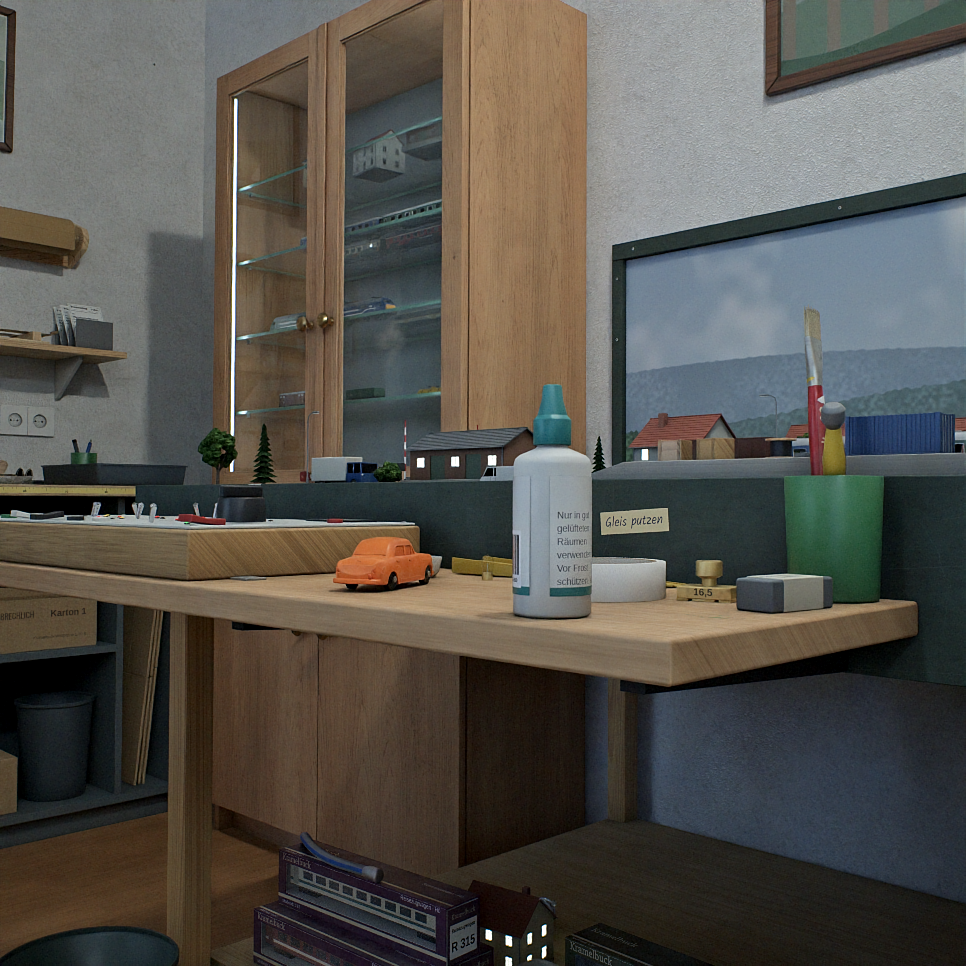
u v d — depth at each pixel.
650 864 1.922
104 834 2.648
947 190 1.801
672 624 0.586
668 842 2.047
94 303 3.245
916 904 1.737
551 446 0.622
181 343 3.451
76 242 3.118
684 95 2.200
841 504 0.710
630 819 2.182
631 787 2.186
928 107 1.847
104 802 2.686
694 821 2.145
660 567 0.733
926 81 1.850
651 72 2.260
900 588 0.742
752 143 2.087
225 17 3.445
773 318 2.041
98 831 2.672
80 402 3.209
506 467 1.155
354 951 1.367
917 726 1.836
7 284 3.062
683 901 1.745
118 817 2.743
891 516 0.748
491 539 1.020
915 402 1.846
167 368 3.414
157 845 2.566
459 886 1.808
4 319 3.054
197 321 3.493
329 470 1.312
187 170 3.476
